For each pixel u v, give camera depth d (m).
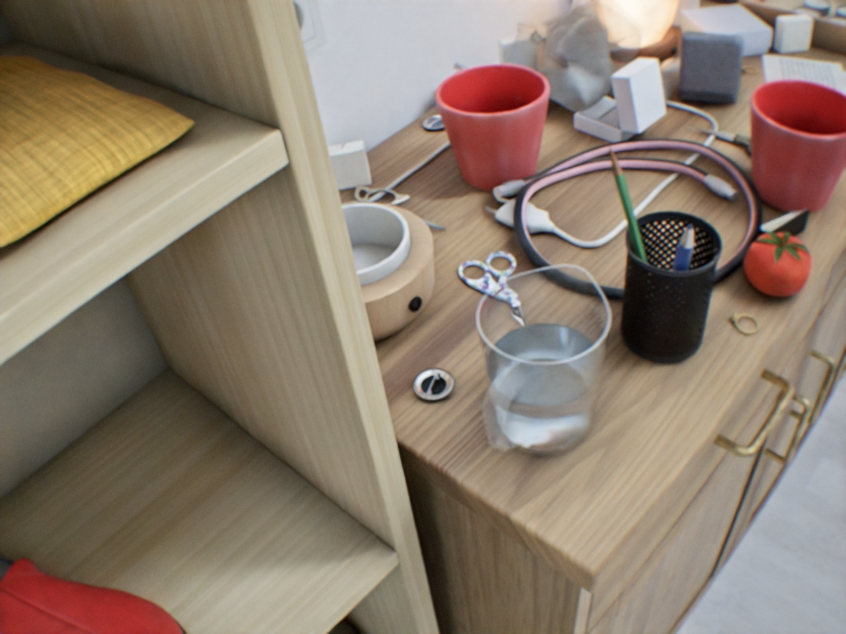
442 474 0.537
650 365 0.562
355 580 0.573
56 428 0.708
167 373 0.769
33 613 0.514
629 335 0.564
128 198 0.310
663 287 0.507
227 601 0.580
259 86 0.315
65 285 0.285
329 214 0.368
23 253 0.298
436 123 0.852
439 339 0.623
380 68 0.823
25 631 0.508
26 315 0.278
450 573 0.706
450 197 0.754
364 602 0.786
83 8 0.394
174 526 0.638
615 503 0.490
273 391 0.562
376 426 0.481
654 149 0.752
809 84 0.628
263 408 0.610
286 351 0.490
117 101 0.339
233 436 0.695
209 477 0.668
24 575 0.533
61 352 0.676
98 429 0.734
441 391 0.580
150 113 0.328
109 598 0.534
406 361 0.613
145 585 0.603
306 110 0.328
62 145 0.314
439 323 0.635
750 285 0.598
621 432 0.527
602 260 0.651
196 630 0.567
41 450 0.706
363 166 0.777
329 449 0.549
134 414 0.738
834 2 0.926
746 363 0.545
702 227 0.523
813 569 1.268
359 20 0.770
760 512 1.276
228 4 0.292
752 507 1.127
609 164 0.734
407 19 0.816
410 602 0.651
